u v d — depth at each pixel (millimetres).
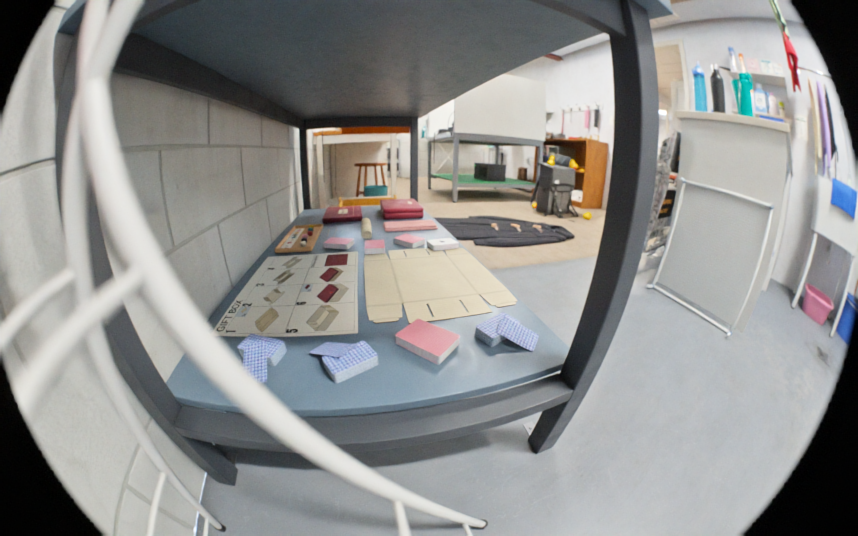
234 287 577
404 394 325
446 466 392
